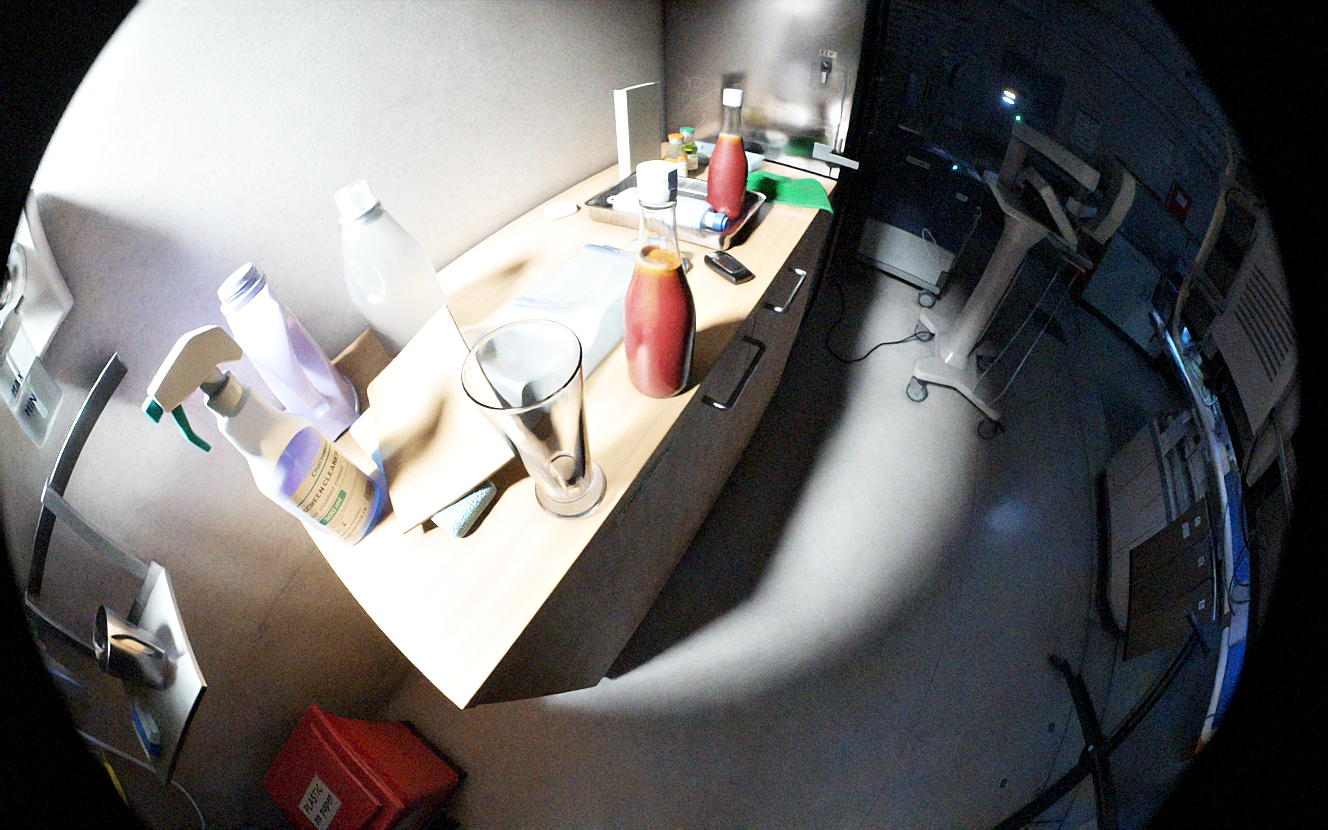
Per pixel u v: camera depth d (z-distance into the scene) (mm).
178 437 288
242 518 415
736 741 858
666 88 878
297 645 555
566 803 745
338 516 304
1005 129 1937
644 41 717
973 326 1286
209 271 274
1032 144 678
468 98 487
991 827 437
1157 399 1468
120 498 191
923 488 1294
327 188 379
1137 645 449
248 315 276
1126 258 1469
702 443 621
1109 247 1564
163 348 240
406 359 416
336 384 398
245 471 410
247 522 426
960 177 1298
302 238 383
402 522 329
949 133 2338
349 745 500
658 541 663
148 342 215
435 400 387
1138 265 1392
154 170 134
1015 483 1258
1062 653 781
